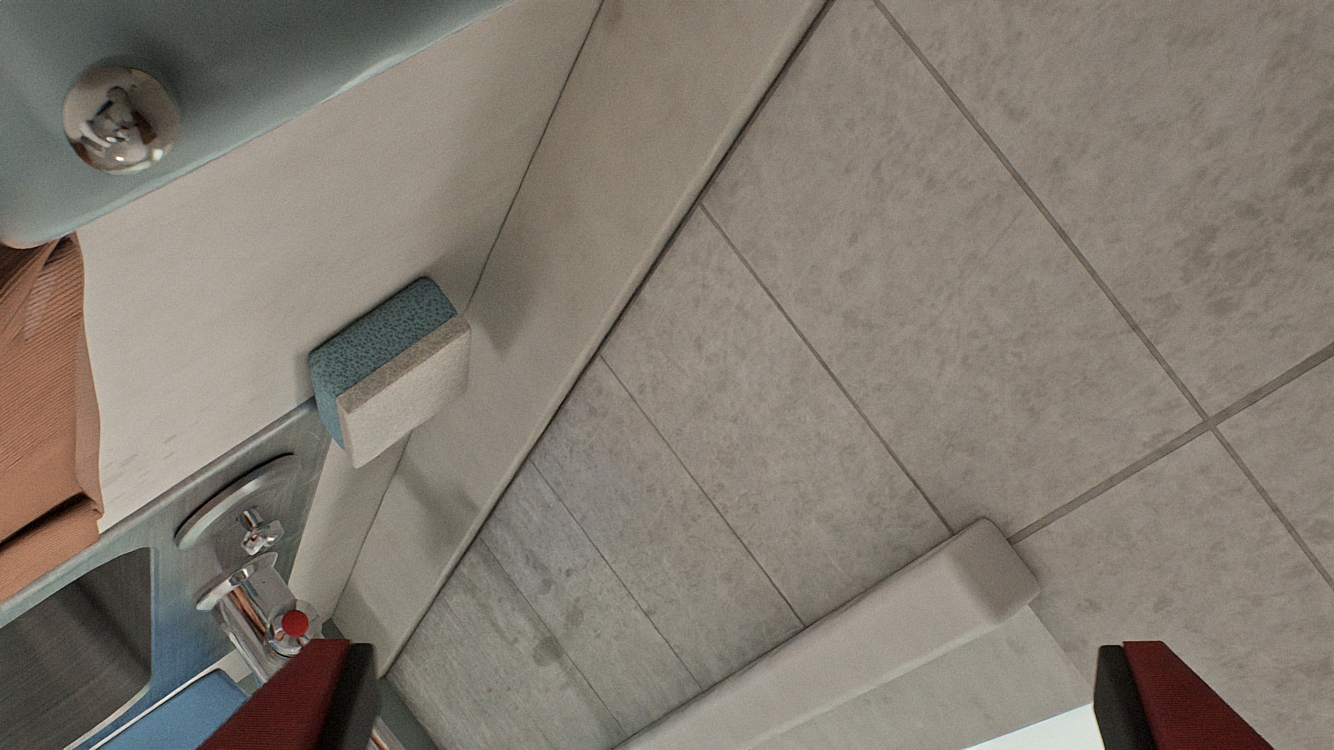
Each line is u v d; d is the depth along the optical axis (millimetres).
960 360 553
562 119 656
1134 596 547
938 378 568
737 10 530
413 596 1197
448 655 1245
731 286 642
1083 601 571
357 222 621
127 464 686
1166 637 545
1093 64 437
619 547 869
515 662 1122
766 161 579
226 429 740
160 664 1098
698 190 620
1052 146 466
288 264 610
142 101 230
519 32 564
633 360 741
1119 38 425
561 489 889
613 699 1006
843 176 549
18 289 404
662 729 896
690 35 558
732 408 694
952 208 515
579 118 645
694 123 585
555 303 750
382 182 602
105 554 772
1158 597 537
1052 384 522
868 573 679
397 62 256
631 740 965
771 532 726
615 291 699
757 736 796
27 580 684
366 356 723
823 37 519
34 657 1158
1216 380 464
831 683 702
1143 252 460
